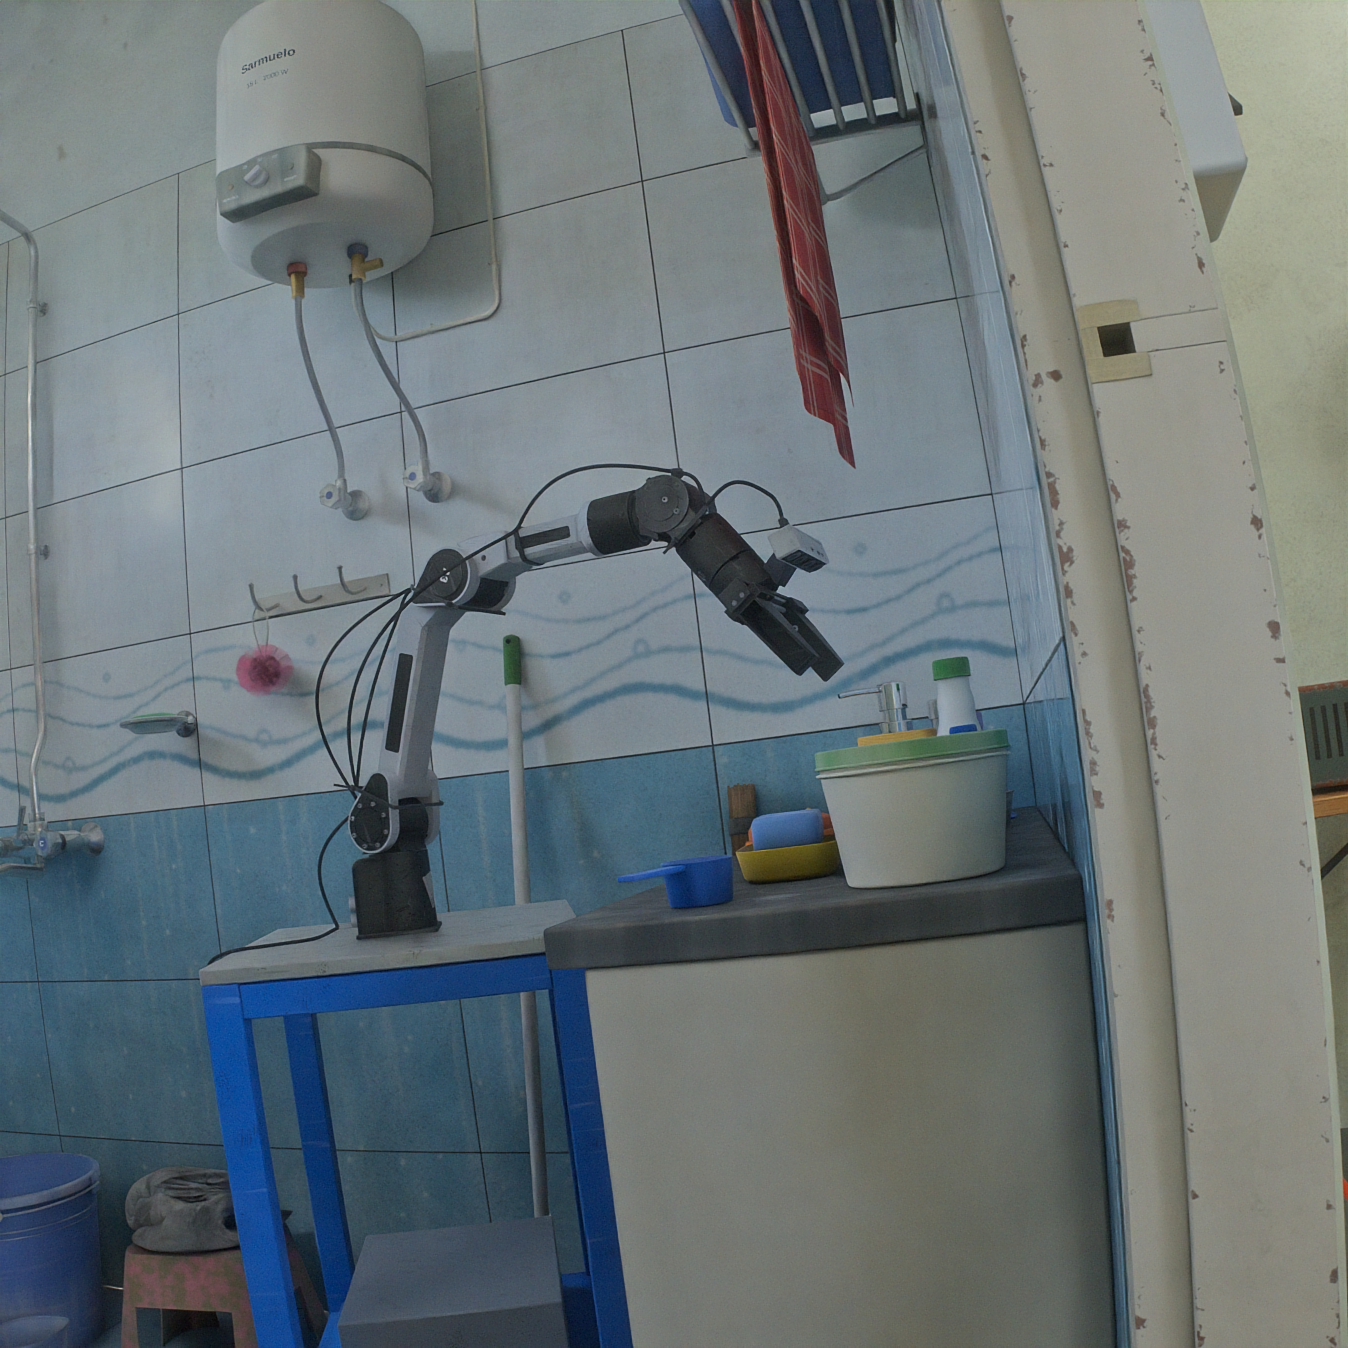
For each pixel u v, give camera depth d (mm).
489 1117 1844
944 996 754
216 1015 1109
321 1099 1469
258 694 1922
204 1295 1617
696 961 801
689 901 853
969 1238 737
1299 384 1583
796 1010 779
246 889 1990
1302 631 1565
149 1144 2022
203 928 2010
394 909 1311
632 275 1868
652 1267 793
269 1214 1092
